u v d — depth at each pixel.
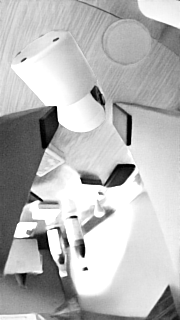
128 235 0.582
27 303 0.864
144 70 0.278
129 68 0.271
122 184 0.557
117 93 0.308
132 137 0.059
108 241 0.682
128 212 0.604
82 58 0.182
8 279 0.951
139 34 0.205
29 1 0.158
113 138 0.399
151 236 0.484
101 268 0.690
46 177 0.458
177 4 0.238
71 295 0.920
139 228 0.540
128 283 0.518
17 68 0.169
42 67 0.164
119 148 0.432
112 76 0.278
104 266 0.673
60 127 0.342
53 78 0.177
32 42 0.199
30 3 0.160
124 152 0.450
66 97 0.200
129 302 0.478
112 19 0.199
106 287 0.626
